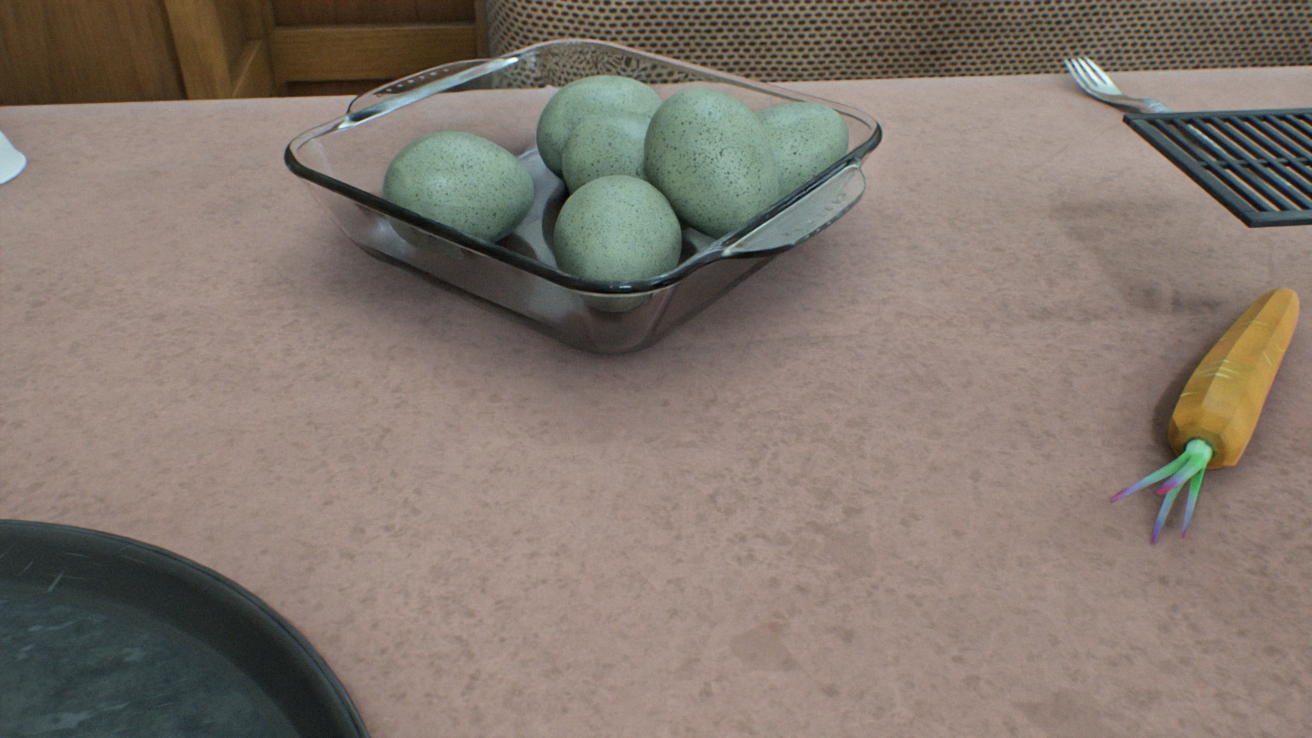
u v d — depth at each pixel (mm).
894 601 379
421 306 530
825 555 396
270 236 585
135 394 468
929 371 492
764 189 506
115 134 691
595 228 478
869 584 385
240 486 422
